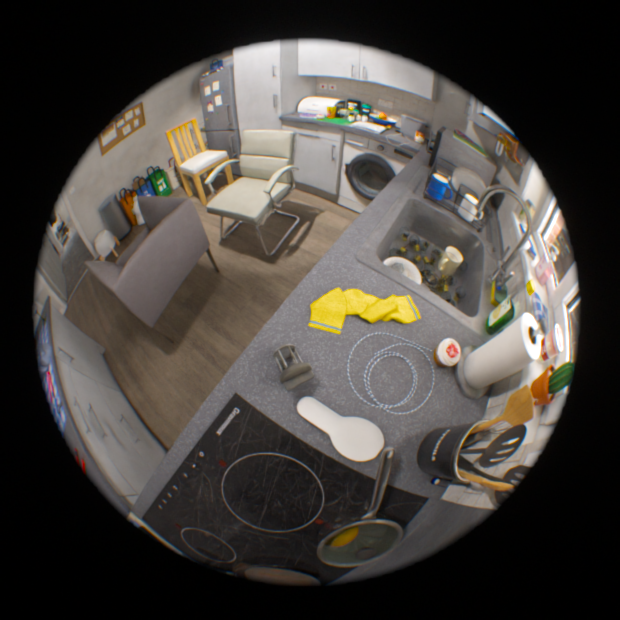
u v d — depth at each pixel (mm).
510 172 605
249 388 461
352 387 460
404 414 431
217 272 1730
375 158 1432
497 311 467
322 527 295
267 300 1612
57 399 339
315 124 1411
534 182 350
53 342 511
